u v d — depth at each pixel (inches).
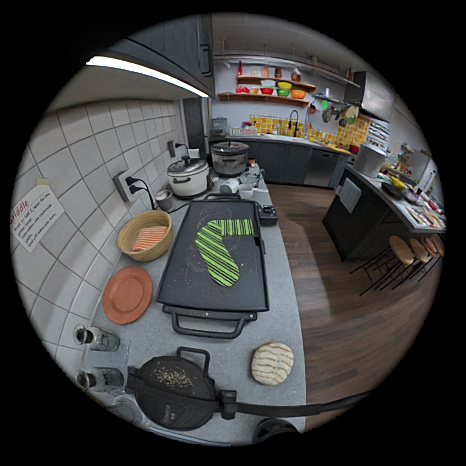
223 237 18.12
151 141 24.25
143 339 10.74
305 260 56.42
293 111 72.52
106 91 7.93
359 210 44.02
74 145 8.67
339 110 67.55
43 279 6.04
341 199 53.73
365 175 39.91
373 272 47.22
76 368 5.71
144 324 11.93
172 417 4.73
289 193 95.93
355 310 37.47
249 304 12.07
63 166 8.04
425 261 20.93
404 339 20.19
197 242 17.49
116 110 13.03
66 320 7.47
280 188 101.03
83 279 11.24
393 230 36.64
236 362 9.70
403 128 54.28
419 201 25.69
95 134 11.12
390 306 33.46
